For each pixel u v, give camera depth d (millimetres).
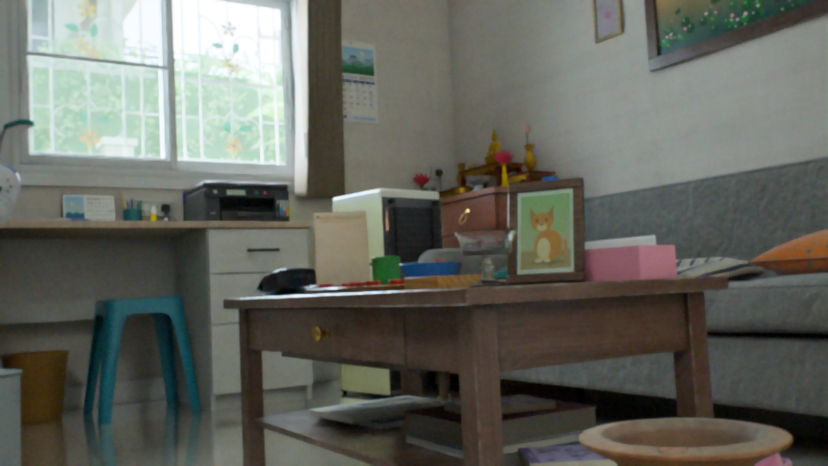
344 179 4038
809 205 2535
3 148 3360
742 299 1939
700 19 3120
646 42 3373
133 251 3490
